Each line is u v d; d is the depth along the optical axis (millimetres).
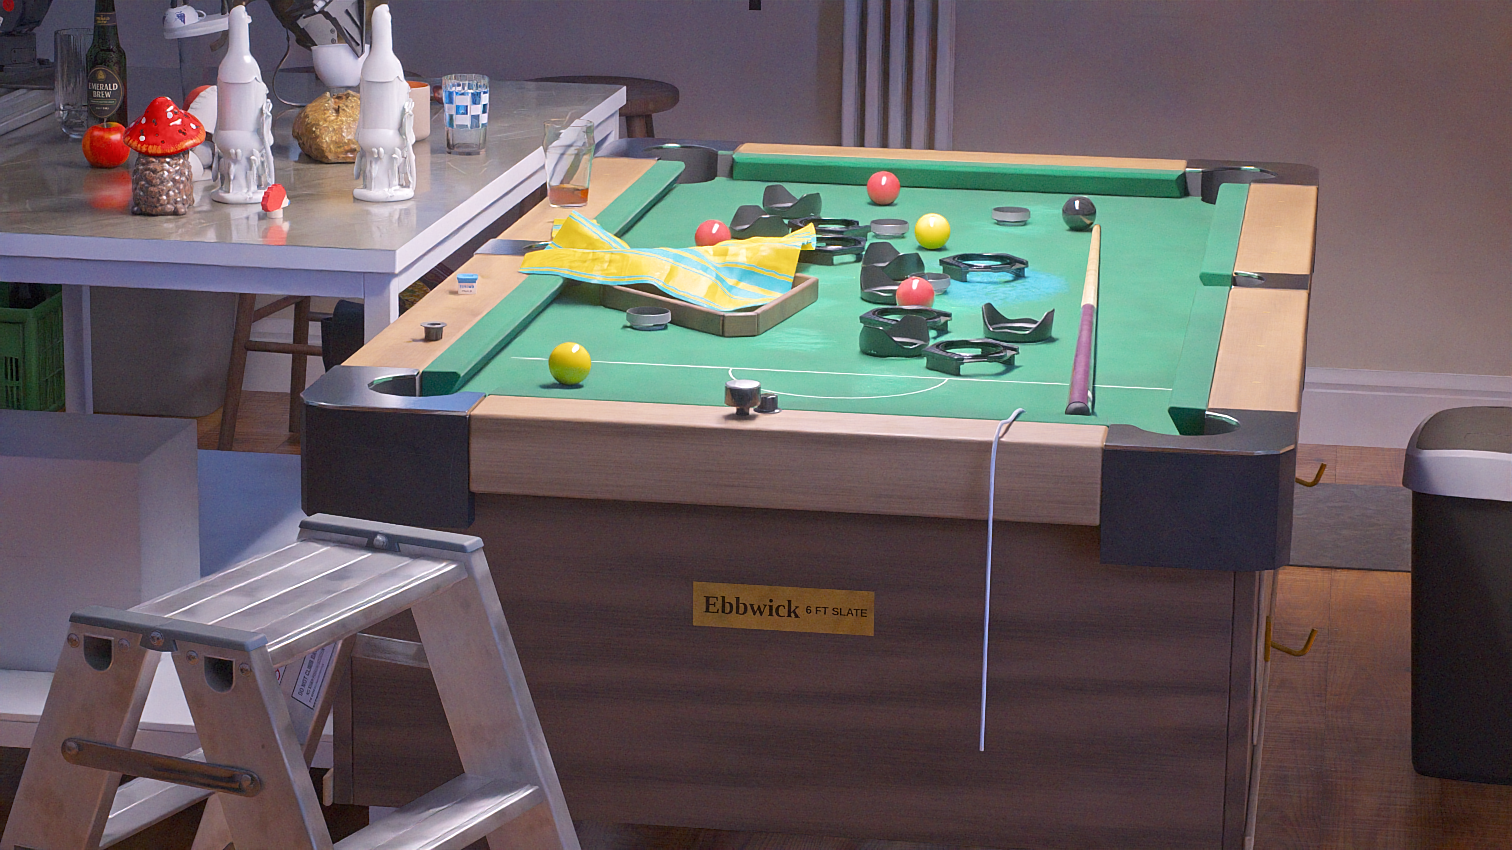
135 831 3709
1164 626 4102
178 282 4857
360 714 4272
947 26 7382
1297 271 4982
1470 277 7473
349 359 4387
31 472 5143
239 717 3510
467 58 7691
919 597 4138
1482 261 7462
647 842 5253
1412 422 7536
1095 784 4155
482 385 4445
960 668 4149
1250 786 4300
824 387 4460
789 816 4219
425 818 3748
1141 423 4305
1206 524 4034
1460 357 7512
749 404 4125
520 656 4226
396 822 3735
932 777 4183
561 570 4196
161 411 7668
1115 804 4157
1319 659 6142
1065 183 5745
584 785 4249
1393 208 7466
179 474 5296
